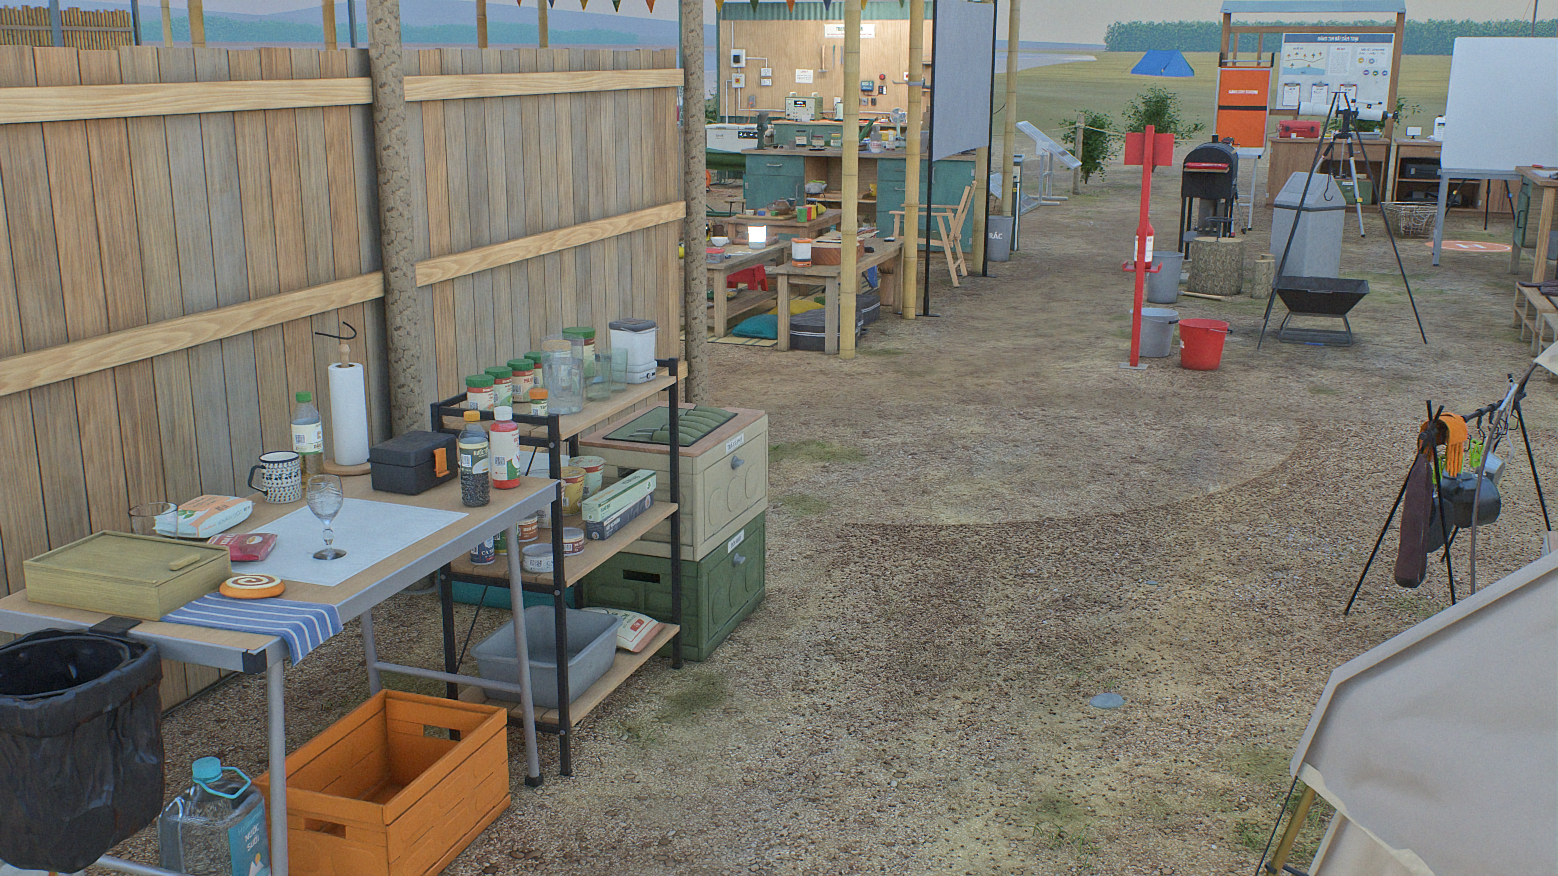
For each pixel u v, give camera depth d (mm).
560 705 3506
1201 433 6755
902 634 4420
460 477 3340
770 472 6097
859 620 4526
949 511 5596
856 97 7964
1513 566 5033
